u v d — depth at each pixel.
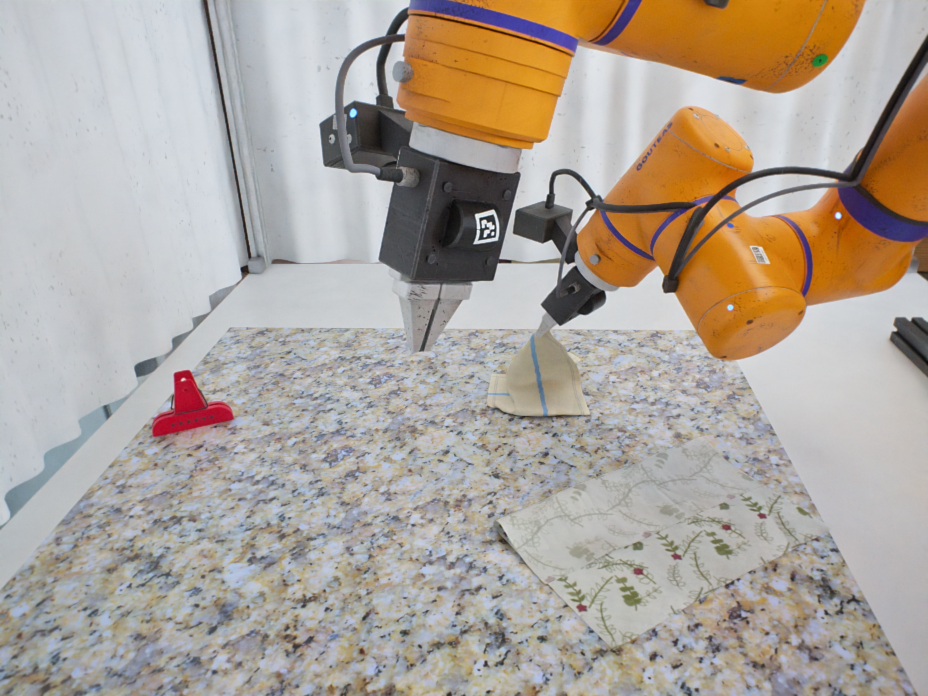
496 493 0.813
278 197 1.484
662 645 0.621
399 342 1.167
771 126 1.343
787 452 0.869
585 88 1.329
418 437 0.919
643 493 0.796
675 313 1.239
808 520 0.755
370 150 0.482
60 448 1.293
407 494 0.817
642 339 1.149
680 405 0.968
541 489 0.817
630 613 0.652
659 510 0.774
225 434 0.940
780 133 1.353
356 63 1.350
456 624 0.648
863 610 0.648
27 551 0.756
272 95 1.383
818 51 0.421
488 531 0.757
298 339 1.189
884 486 0.806
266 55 1.352
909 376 1.022
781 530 0.743
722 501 0.785
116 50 1.023
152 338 1.140
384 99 0.516
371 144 0.480
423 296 0.461
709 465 0.840
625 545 0.726
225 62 1.333
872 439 0.888
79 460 0.902
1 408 0.822
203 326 1.254
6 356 0.844
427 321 0.478
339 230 1.514
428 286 0.461
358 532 0.762
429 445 0.903
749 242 0.693
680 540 0.734
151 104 1.128
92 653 0.633
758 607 0.655
